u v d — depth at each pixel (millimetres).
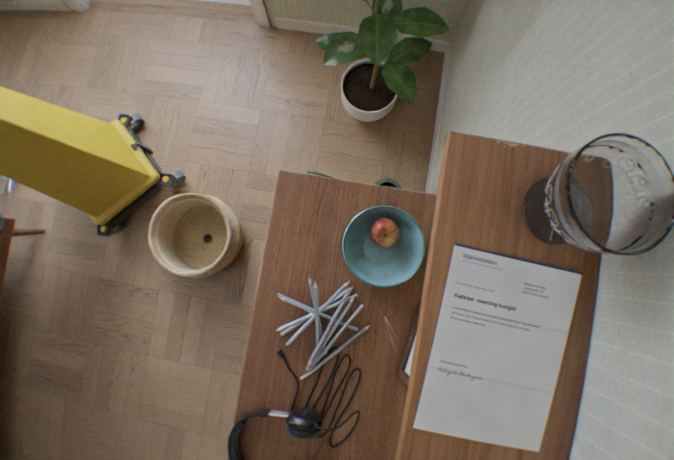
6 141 911
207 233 1575
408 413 421
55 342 1562
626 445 331
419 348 428
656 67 374
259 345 784
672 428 282
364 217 773
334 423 766
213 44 1676
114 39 1692
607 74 467
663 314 324
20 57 1698
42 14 1718
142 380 1541
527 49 750
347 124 1628
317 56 1660
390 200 807
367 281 748
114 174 1321
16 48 1704
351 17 1527
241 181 1613
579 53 544
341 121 1630
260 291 794
